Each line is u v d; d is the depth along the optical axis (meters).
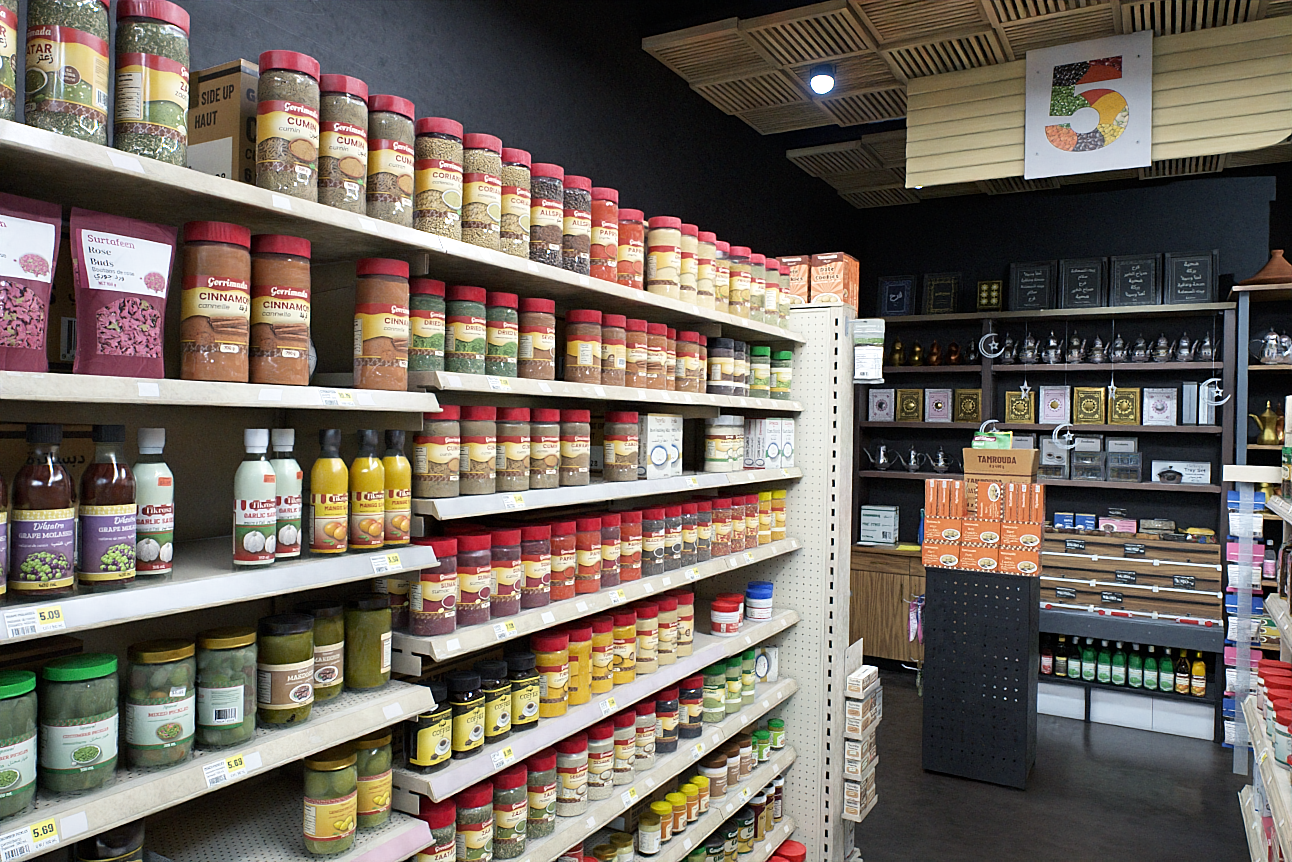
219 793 1.677
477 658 1.893
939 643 4.598
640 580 2.250
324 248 1.611
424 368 1.645
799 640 3.168
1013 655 4.418
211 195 1.190
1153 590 5.496
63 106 1.092
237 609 1.705
